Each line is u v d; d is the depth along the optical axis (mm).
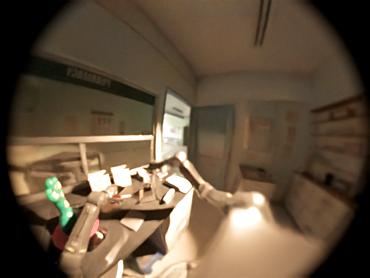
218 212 1007
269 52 561
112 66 342
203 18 393
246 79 1197
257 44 525
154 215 304
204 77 1678
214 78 1553
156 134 918
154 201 406
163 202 407
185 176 364
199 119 1671
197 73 1581
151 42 523
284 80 772
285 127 888
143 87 684
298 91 646
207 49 886
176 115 6349
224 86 1458
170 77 959
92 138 357
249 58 840
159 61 723
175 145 7500
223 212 174
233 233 55
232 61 1034
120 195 358
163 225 306
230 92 1407
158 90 831
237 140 1399
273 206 822
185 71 1261
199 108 1656
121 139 577
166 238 326
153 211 329
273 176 994
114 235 130
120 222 196
